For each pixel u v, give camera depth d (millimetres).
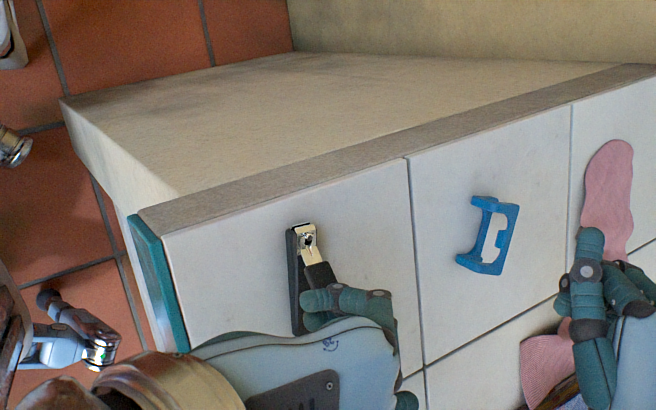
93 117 745
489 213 440
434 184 406
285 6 1210
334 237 371
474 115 468
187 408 154
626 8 581
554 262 511
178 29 1106
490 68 675
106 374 175
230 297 341
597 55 625
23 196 1038
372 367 210
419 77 684
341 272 382
